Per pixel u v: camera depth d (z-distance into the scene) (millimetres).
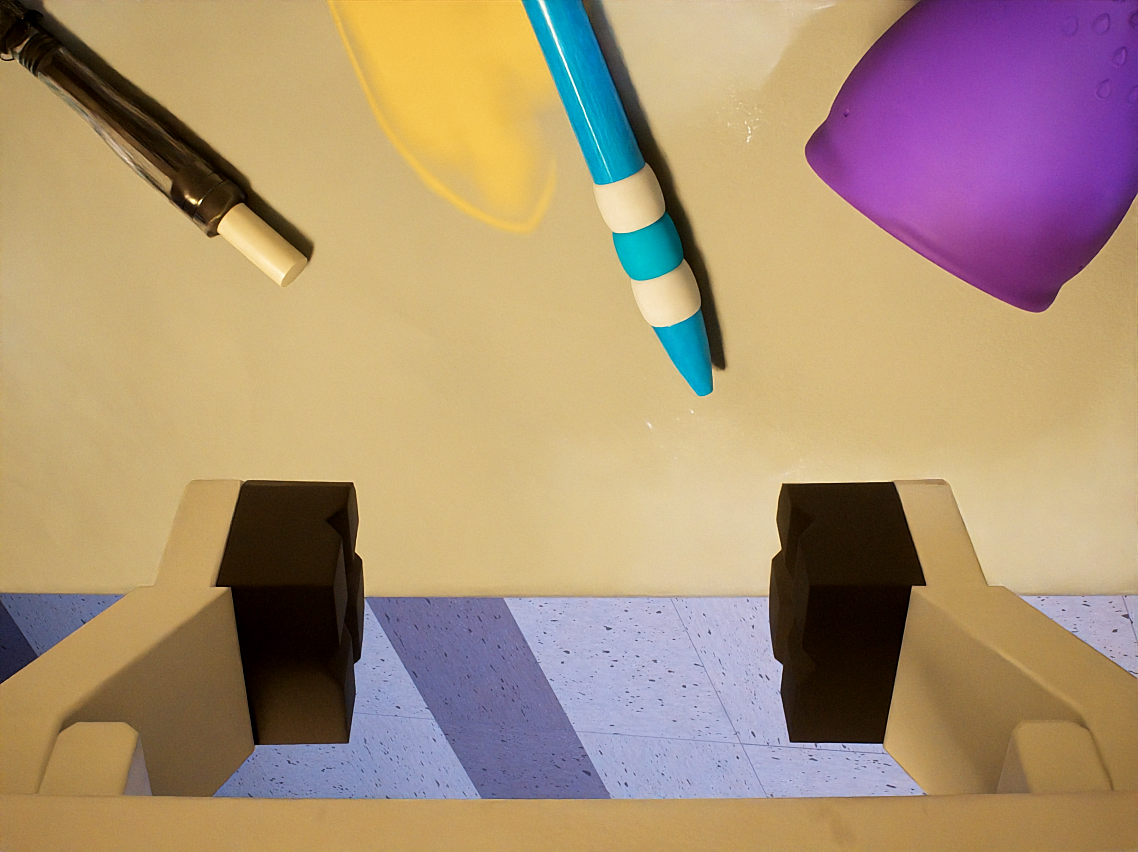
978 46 205
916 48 212
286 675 130
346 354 378
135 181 386
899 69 214
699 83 276
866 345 289
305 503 134
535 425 354
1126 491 274
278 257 356
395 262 349
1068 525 285
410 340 361
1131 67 201
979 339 274
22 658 3404
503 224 322
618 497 352
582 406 341
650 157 292
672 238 291
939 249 216
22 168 412
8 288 451
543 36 274
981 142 207
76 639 118
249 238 357
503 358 347
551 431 352
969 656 120
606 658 2185
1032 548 293
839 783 2054
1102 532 282
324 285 368
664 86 281
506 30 293
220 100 351
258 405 411
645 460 340
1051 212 210
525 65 295
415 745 2626
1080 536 285
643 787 2316
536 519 373
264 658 129
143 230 396
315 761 2870
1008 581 302
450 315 349
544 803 95
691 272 296
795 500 135
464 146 316
